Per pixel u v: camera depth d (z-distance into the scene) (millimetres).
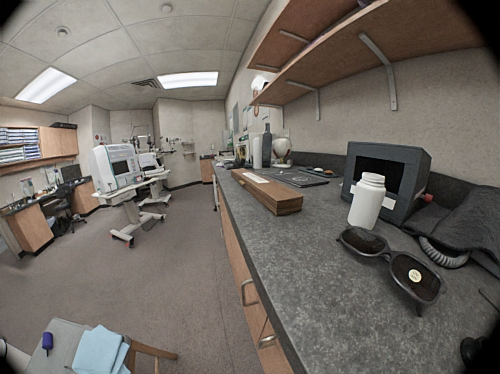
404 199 111
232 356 356
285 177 449
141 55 928
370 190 126
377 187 120
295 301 77
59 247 765
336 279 87
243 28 832
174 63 1344
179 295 720
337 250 121
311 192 314
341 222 172
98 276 672
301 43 437
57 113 928
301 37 385
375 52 138
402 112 191
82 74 643
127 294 622
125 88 1543
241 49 1235
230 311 631
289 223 189
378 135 306
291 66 360
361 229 123
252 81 1291
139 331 395
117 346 120
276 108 941
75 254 792
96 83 995
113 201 921
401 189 116
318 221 185
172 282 822
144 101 2372
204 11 539
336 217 188
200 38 938
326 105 506
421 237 76
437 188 123
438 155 113
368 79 257
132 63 1006
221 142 3672
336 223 172
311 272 101
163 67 1365
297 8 204
